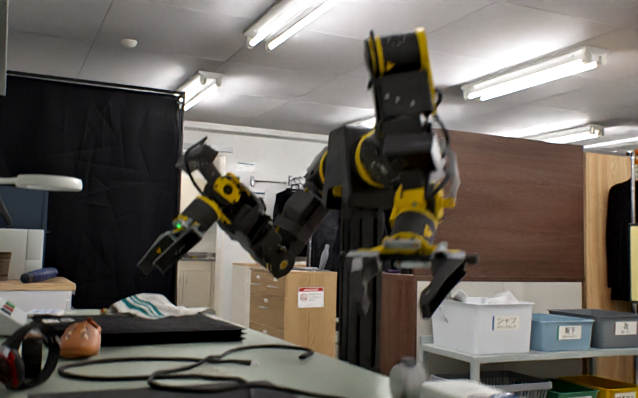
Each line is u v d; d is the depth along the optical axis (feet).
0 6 3.555
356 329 3.981
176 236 4.005
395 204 2.995
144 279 13.687
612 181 14.108
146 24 13.825
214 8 12.789
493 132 25.000
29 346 2.828
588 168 13.848
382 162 3.528
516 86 17.008
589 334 11.479
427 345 11.477
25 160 12.867
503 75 16.721
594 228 13.805
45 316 4.302
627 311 14.035
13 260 10.032
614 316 11.669
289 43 14.842
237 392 2.635
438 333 11.413
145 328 3.971
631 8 12.207
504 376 12.107
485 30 13.625
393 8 12.533
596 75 16.772
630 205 13.404
